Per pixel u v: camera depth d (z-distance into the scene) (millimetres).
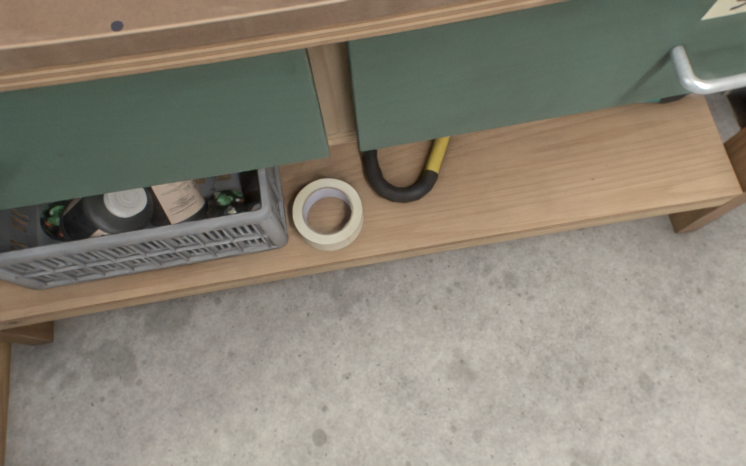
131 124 414
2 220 872
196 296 1147
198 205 888
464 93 448
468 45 389
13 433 1086
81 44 289
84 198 765
